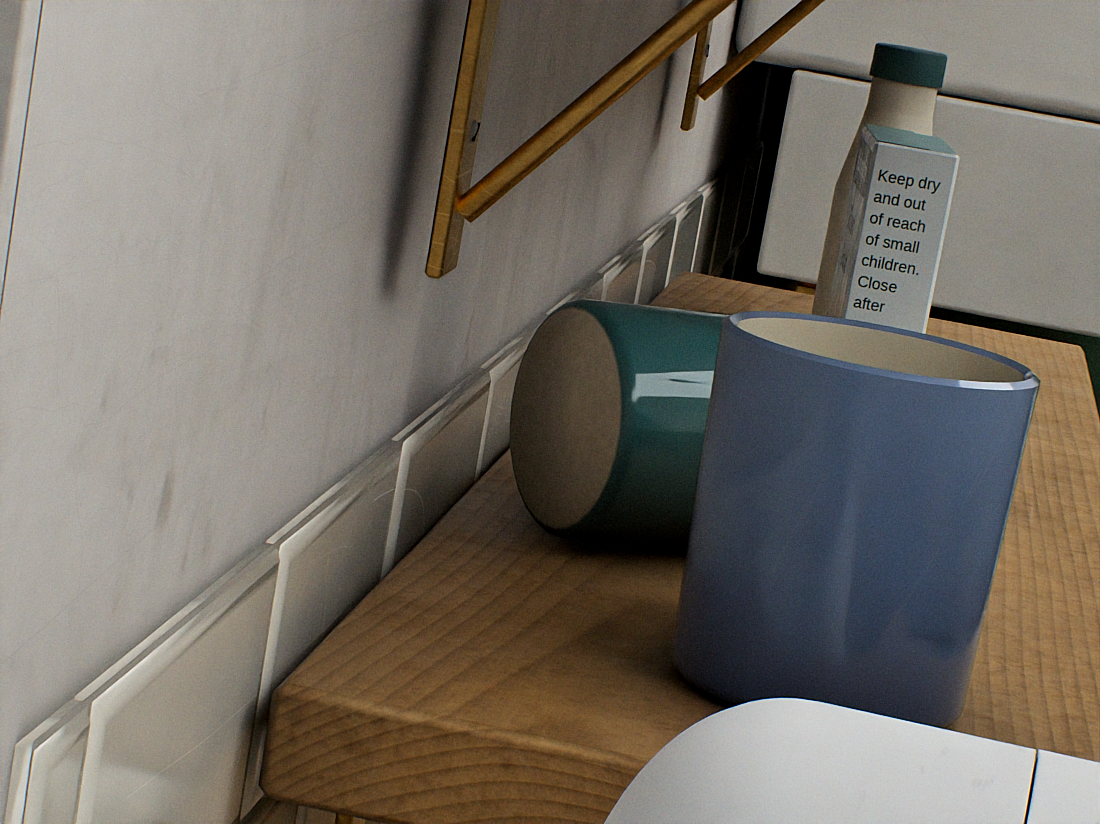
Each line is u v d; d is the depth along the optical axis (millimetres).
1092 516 1082
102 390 540
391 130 767
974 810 439
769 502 722
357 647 734
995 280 1769
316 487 760
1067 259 1761
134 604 594
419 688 708
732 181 1950
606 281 1307
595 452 863
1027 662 841
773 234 1784
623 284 1380
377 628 755
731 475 731
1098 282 1760
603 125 1223
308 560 741
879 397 708
